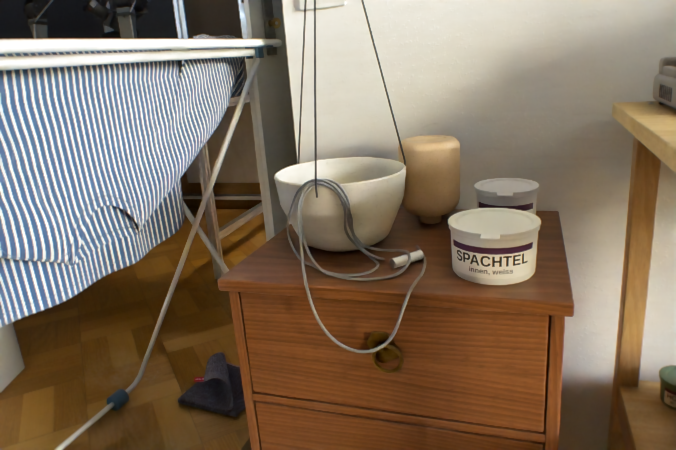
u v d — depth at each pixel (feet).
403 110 3.258
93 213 2.728
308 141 3.515
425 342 2.269
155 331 4.840
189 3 6.576
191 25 6.627
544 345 2.106
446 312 2.198
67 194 2.505
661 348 3.183
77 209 2.547
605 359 3.311
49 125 2.422
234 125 3.955
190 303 7.012
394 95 3.249
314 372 2.500
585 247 3.153
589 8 2.792
